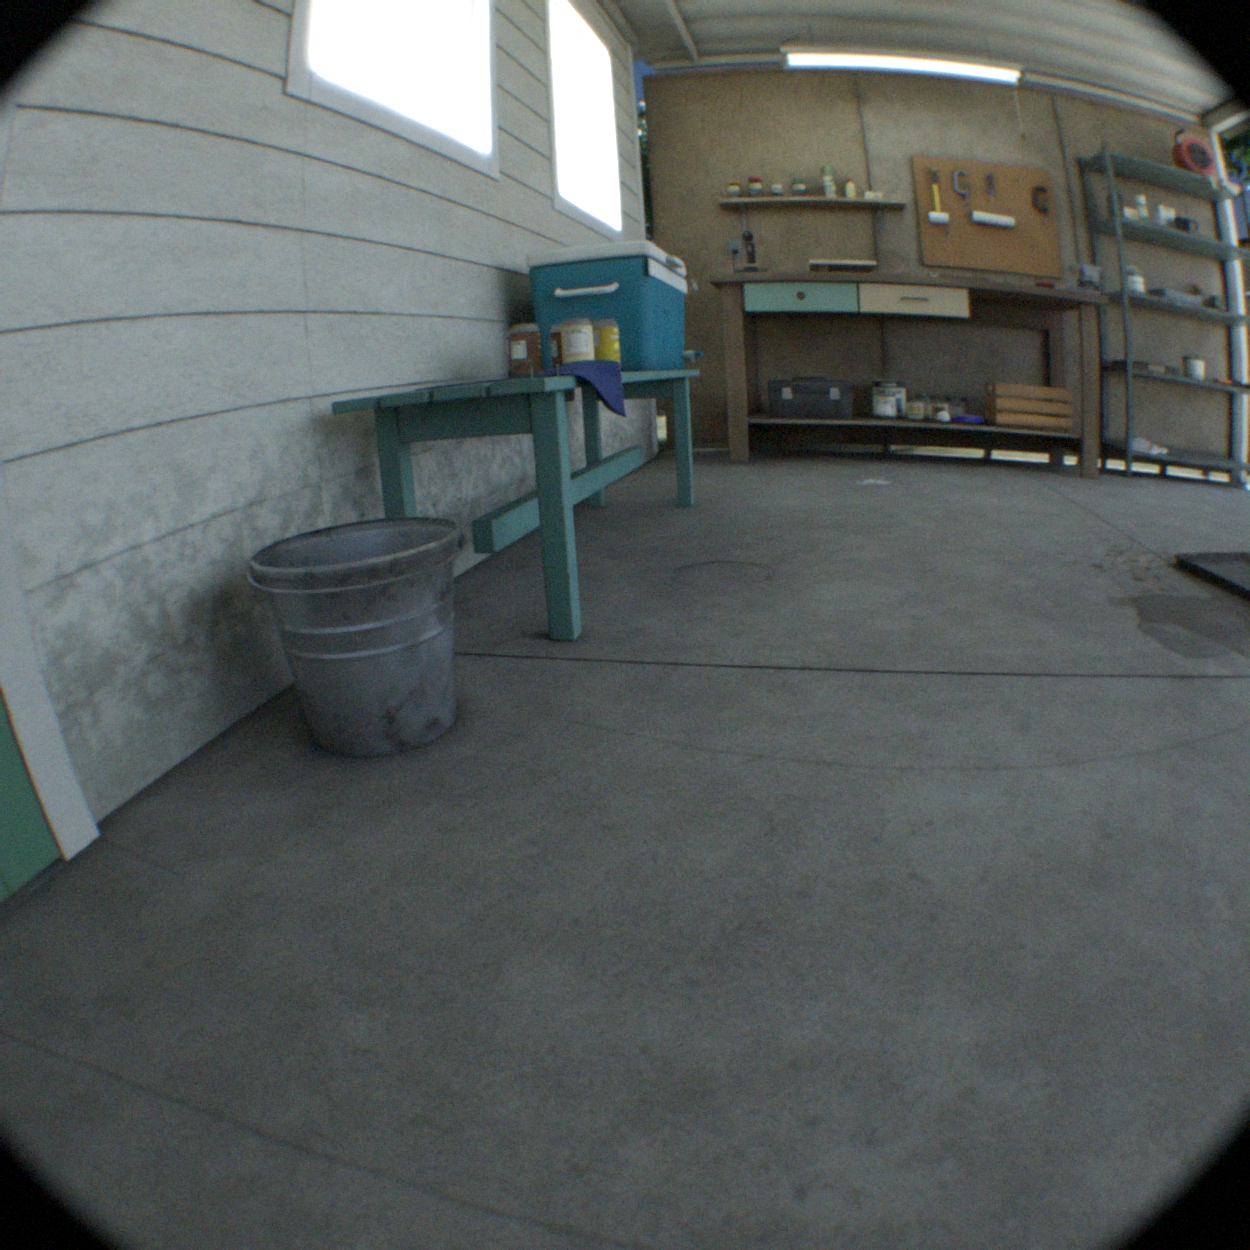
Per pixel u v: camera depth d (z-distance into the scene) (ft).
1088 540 5.840
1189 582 4.519
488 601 4.977
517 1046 1.541
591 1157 1.220
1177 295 8.596
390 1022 1.601
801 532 6.416
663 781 2.707
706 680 3.551
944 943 1.732
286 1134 1.210
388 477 4.136
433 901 2.086
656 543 6.274
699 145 11.010
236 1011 1.572
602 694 3.472
